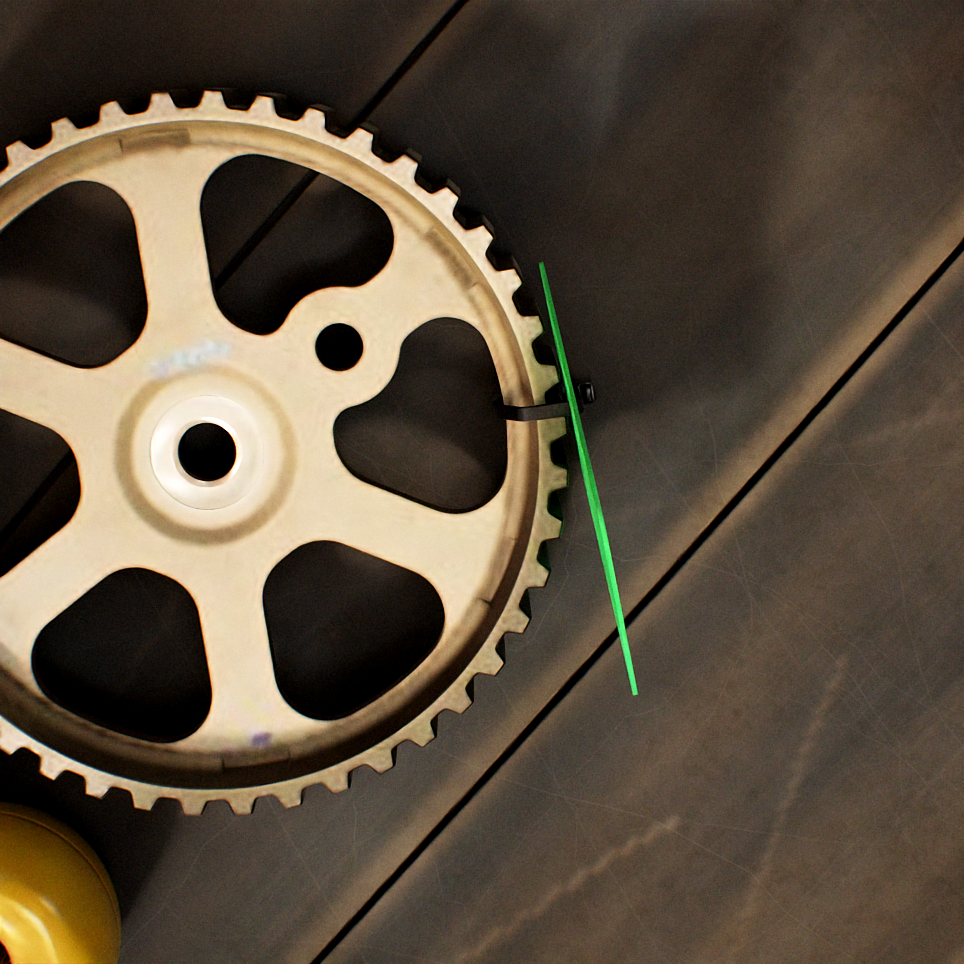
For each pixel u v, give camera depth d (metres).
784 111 0.455
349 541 0.443
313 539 0.443
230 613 0.445
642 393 0.463
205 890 0.477
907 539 0.468
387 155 0.441
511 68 0.453
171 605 0.468
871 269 0.459
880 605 0.470
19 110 0.453
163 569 0.444
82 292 0.459
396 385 0.462
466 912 0.479
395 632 0.470
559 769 0.474
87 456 0.440
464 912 0.479
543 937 0.480
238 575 0.444
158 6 0.450
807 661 0.471
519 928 0.479
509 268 0.428
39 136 0.440
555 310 0.460
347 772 0.441
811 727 0.473
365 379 0.438
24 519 0.466
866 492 0.466
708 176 0.456
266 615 0.447
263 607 0.445
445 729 0.473
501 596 0.441
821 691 0.472
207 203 0.456
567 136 0.455
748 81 0.454
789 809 0.476
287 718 0.448
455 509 0.447
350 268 0.458
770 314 0.461
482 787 0.475
